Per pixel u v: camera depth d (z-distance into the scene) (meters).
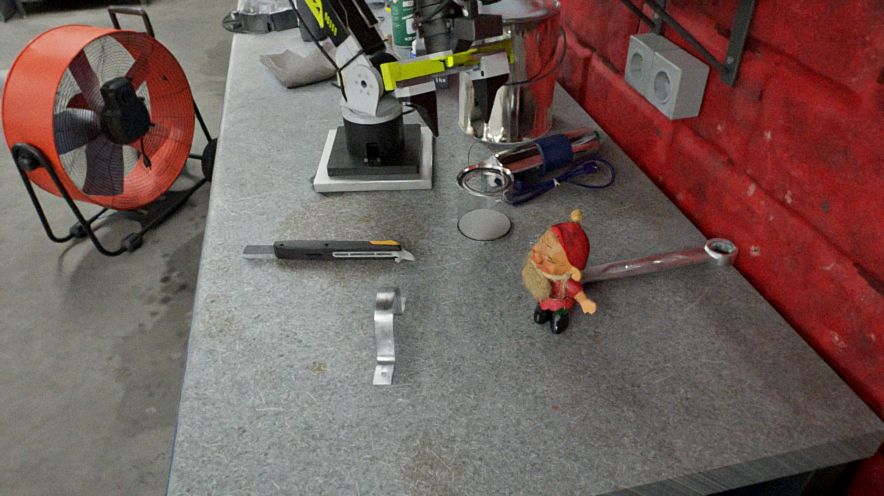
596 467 0.561
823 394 0.616
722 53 0.775
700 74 0.797
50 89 1.974
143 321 2.045
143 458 1.627
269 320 0.731
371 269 0.801
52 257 2.344
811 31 0.633
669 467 0.559
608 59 1.104
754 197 0.764
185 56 4.038
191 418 0.623
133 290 2.173
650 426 0.594
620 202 0.902
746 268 0.789
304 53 1.444
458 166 1.001
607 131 1.126
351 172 0.950
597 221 0.866
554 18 0.960
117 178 2.376
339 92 1.255
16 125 2.033
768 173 0.727
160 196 2.666
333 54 1.384
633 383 0.636
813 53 0.634
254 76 1.343
